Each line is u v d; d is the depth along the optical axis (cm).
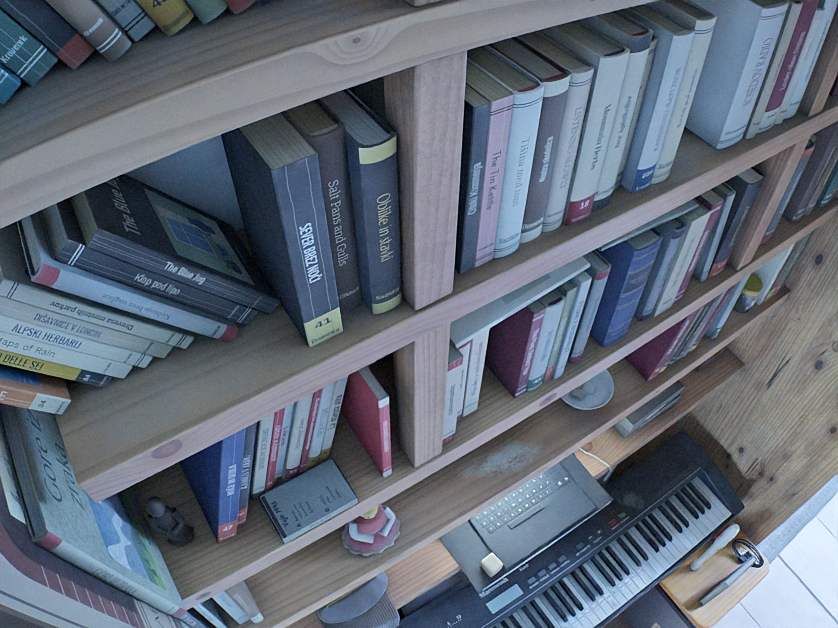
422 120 45.3
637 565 168.1
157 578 70.3
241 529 80.5
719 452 191.2
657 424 156.3
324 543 107.7
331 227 52.3
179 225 56.2
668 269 93.7
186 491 83.6
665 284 96.9
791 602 225.7
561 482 145.8
